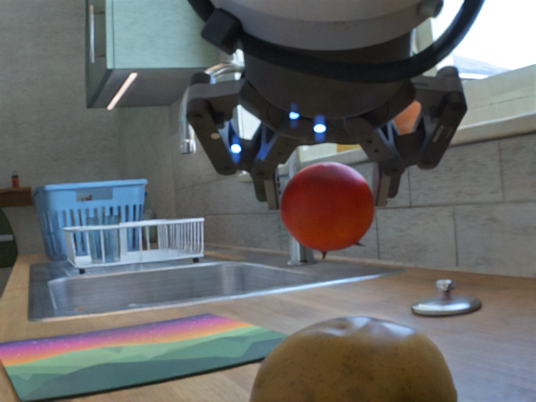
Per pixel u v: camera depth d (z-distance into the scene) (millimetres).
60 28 3280
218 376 390
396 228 926
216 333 518
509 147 686
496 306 524
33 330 581
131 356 447
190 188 2003
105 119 3383
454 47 181
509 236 697
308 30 188
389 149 298
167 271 1167
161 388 368
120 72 1604
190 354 445
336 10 176
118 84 1754
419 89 275
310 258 1030
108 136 3388
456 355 383
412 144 320
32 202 3200
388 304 600
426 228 854
